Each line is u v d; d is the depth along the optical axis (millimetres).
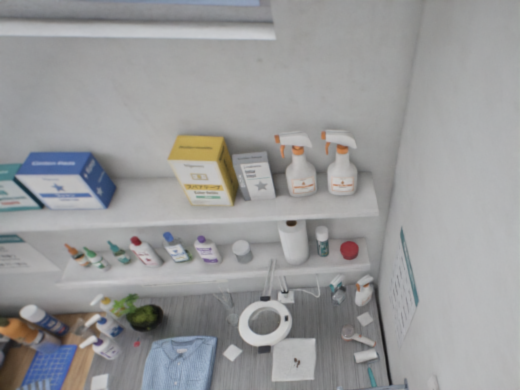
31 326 1680
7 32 753
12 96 853
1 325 1467
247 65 855
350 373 1555
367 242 1529
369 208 1091
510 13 446
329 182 1077
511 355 504
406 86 947
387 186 1256
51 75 823
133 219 1006
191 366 1502
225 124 980
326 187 1129
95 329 1693
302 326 1663
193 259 1376
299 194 1085
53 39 764
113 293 1639
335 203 1093
